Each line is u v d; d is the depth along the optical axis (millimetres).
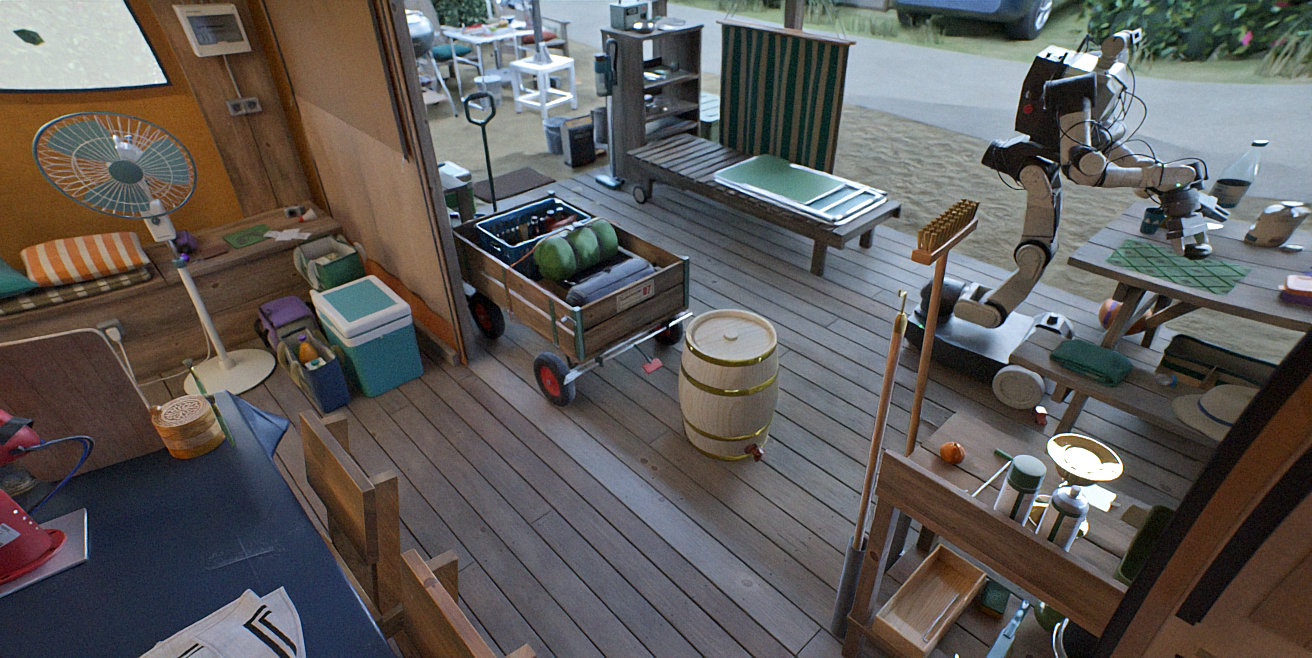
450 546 2470
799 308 3739
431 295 3293
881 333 3529
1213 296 2381
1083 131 2373
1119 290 2562
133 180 2677
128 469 1757
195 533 1582
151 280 3176
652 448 2865
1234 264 2555
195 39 3237
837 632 2140
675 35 5124
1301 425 943
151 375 3323
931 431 2922
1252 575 1061
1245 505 1023
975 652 1906
